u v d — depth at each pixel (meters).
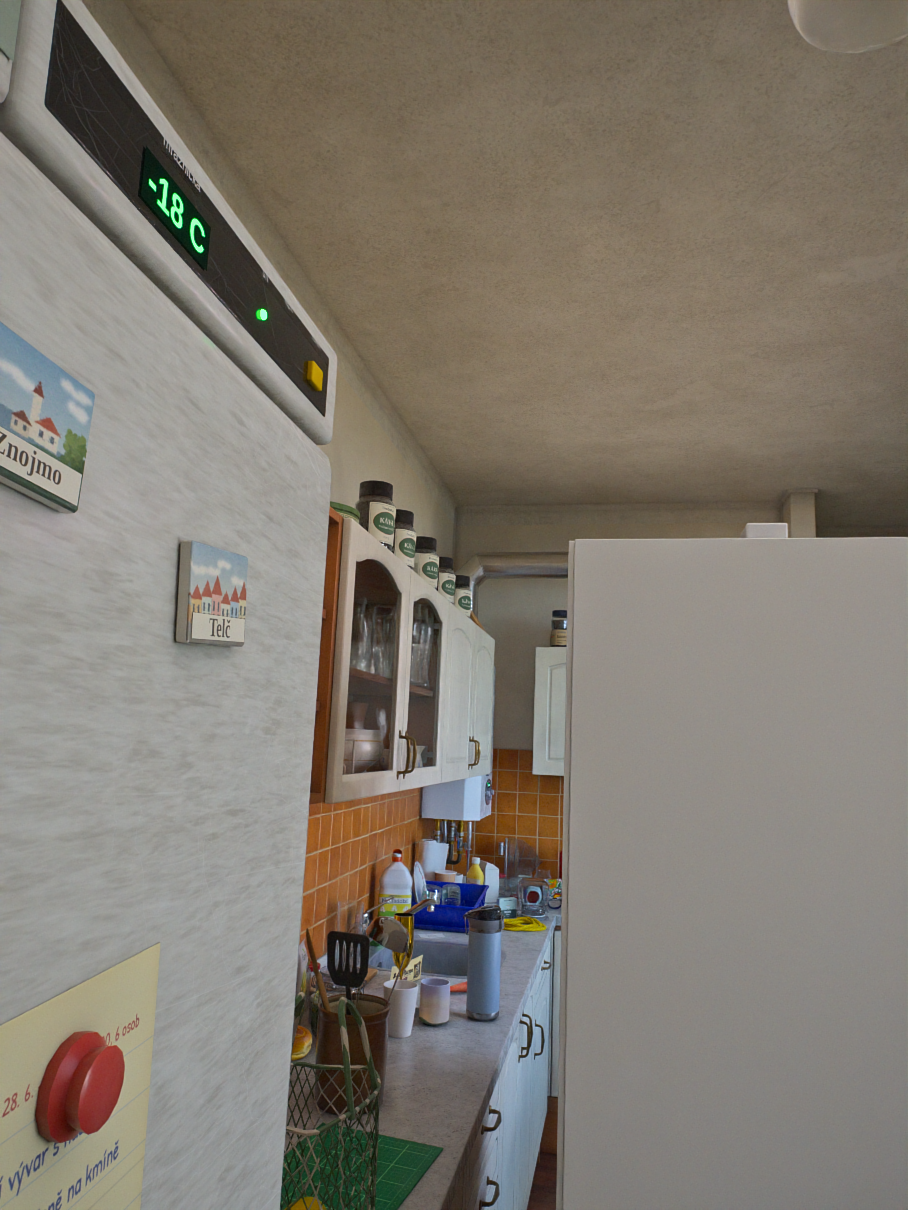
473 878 3.364
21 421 0.235
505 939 2.892
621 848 0.759
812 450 3.326
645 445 3.347
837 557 0.764
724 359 2.589
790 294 2.212
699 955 0.731
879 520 4.256
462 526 4.317
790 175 1.763
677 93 1.557
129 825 0.299
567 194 1.850
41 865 0.254
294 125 1.680
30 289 0.248
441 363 2.698
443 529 4.062
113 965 0.291
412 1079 1.673
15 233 0.241
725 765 0.753
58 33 0.264
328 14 1.422
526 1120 2.527
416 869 3.146
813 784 0.736
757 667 0.762
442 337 2.525
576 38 1.447
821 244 1.993
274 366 0.428
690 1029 0.723
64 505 0.254
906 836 0.715
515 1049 2.248
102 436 0.282
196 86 1.592
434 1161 1.355
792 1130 0.696
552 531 4.220
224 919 0.372
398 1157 1.357
